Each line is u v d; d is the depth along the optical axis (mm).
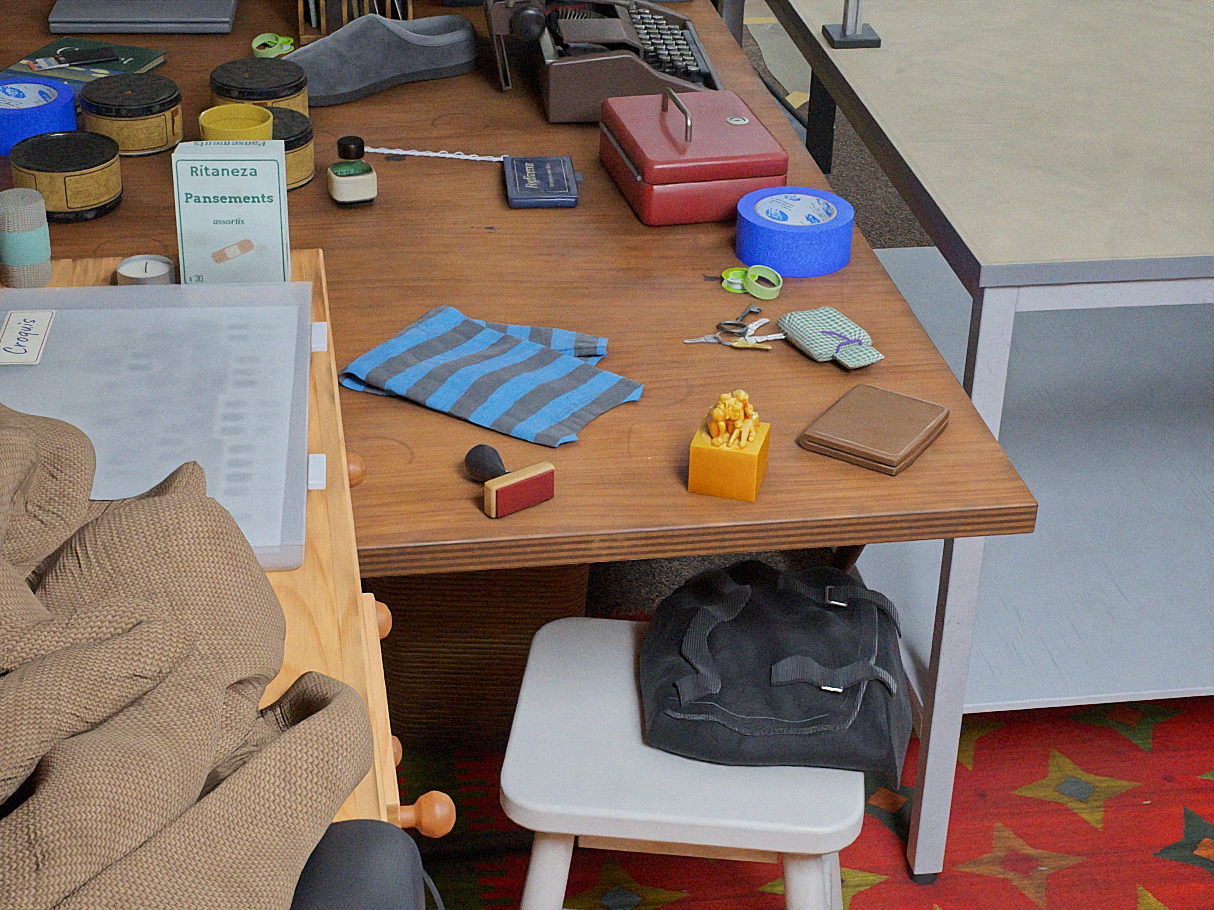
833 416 1822
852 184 4271
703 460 1722
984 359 2108
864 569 2600
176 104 2349
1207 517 2729
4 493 999
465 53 2579
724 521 1703
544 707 1968
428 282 2077
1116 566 2621
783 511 1718
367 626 1145
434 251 2141
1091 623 2510
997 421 2146
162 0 2740
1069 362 3100
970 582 2239
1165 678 2417
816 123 3876
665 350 1962
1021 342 3153
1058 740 2685
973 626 2270
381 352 1892
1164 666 2438
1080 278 2068
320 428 1282
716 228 2209
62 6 2709
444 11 2804
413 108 2490
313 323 1358
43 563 1026
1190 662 2446
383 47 2515
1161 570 2616
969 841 2510
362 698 1047
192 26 2688
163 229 2171
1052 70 2538
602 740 1927
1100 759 2653
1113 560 2633
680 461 1784
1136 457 2860
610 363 1937
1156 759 2655
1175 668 2435
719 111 2302
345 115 2464
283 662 1071
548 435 1798
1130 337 3177
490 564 1683
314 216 2209
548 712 1961
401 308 2025
